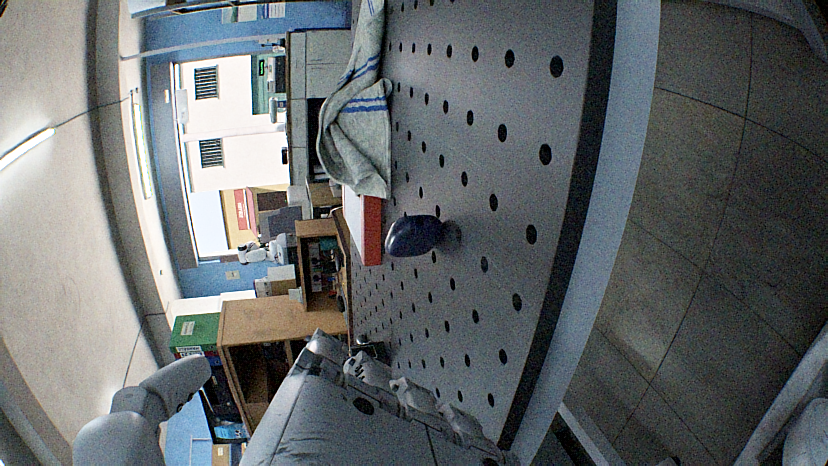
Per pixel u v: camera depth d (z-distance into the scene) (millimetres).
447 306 387
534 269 238
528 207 238
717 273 776
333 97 589
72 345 2155
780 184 566
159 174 4775
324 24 4587
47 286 1916
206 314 2226
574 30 171
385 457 76
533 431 333
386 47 503
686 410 854
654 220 981
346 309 2074
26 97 1508
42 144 1852
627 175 221
